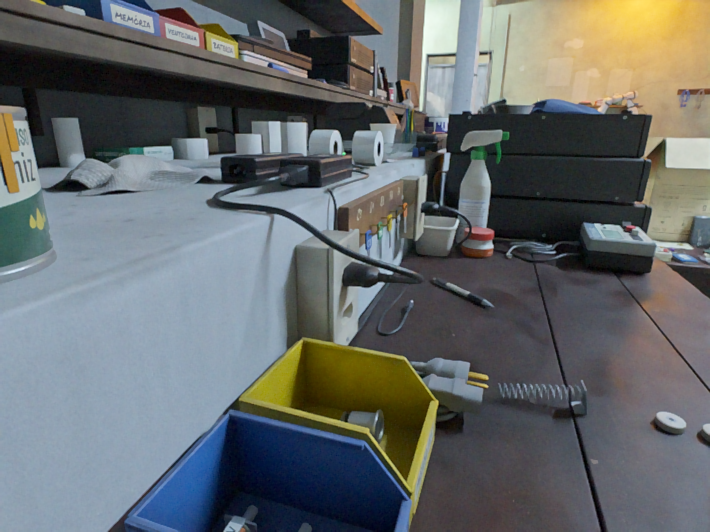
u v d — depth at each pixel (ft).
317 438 0.848
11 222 0.599
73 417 0.607
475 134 2.953
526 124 3.102
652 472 1.059
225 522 0.851
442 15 18.124
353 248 1.364
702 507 0.961
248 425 0.909
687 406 1.318
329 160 1.663
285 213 1.087
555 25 16.930
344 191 1.611
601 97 17.125
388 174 2.252
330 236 1.342
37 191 0.653
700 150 6.370
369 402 1.223
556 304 2.090
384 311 1.958
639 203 3.101
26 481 0.552
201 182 1.747
